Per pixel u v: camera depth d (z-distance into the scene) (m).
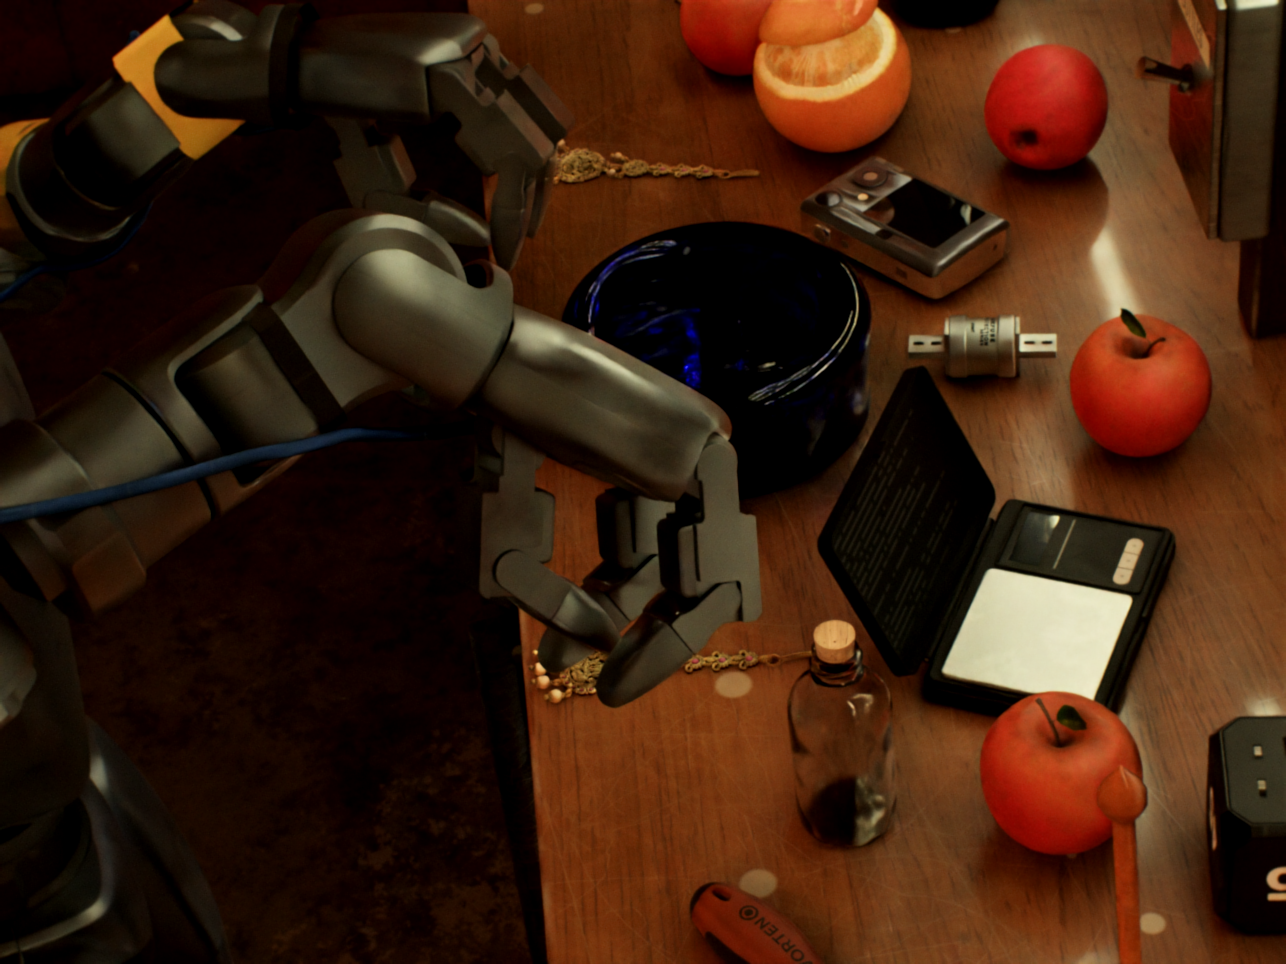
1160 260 1.385
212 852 2.397
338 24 1.305
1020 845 1.120
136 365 0.904
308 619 2.597
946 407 1.230
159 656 2.579
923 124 1.488
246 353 0.903
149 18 3.231
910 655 1.188
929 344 1.328
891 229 1.384
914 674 1.177
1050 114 1.405
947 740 1.165
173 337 0.909
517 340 0.940
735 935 1.071
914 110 1.498
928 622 1.200
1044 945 1.083
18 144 1.385
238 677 2.549
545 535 0.970
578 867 1.133
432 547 2.653
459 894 2.338
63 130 1.364
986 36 1.543
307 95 1.298
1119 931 0.883
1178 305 1.359
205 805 2.437
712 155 1.485
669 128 1.506
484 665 1.356
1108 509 1.258
